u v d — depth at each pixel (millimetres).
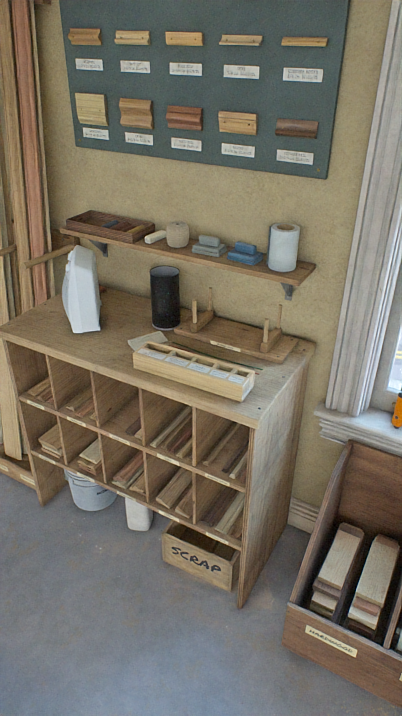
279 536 2188
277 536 2151
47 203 1963
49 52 1791
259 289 1816
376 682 1619
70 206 2069
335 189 1530
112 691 1698
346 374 1776
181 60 1564
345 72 1377
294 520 2235
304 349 1744
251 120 1528
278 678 1733
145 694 1690
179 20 1512
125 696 1685
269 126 1526
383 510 1941
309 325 1785
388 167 1411
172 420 1891
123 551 2145
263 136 1548
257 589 2003
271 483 1811
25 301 2141
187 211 1814
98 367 1671
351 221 1551
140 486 1943
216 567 1958
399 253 1548
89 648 1813
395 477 1845
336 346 1740
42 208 1973
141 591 1995
